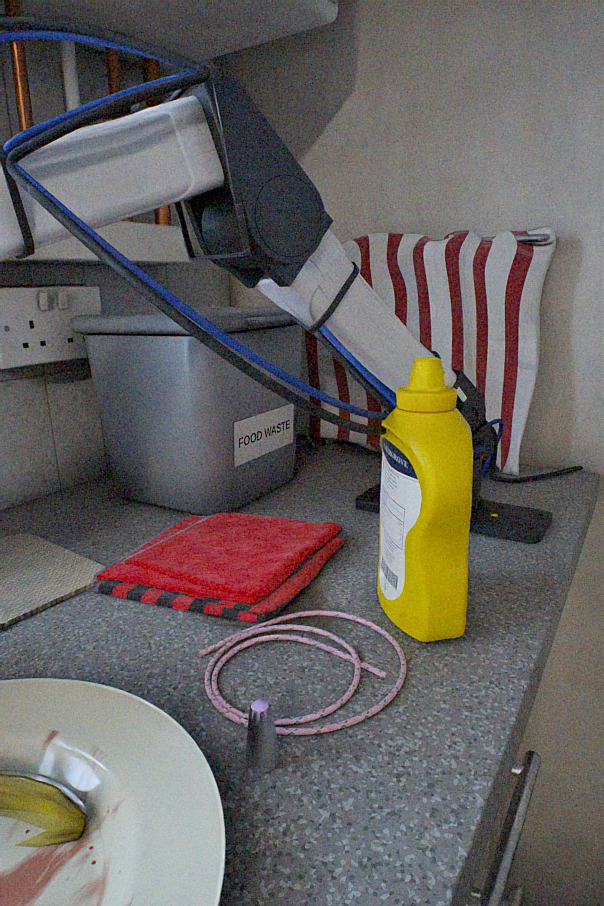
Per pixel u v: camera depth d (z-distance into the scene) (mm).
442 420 377
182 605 452
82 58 701
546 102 682
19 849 249
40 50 653
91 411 771
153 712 308
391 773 293
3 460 671
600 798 865
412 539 385
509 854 360
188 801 253
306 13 634
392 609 418
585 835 894
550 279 729
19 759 295
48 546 567
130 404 643
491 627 416
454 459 365
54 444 727
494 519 581
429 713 334
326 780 290
